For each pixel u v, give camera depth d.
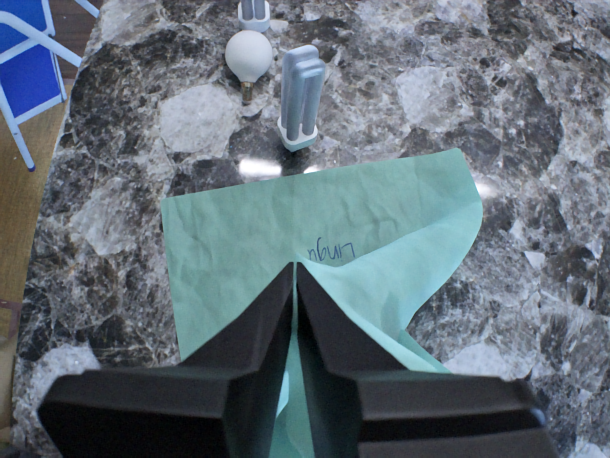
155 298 0.359
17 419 0.322
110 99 0.401
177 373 0.055
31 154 1.217
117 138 0.391
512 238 0.394
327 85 0.419
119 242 0.368
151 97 0.404
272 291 0.103
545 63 0.451
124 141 0.391
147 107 0.401
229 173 0.390
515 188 0.407
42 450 0.318
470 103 0.427
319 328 0.085
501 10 0.465
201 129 0.399
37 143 1.227
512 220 0.399
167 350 0.349
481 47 0.447
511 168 0.412
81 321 0.349
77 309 0.351
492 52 0.447
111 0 0.431
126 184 0.381
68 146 0.386
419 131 0.414
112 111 0.398
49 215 0.369
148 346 0.349
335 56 0.428
